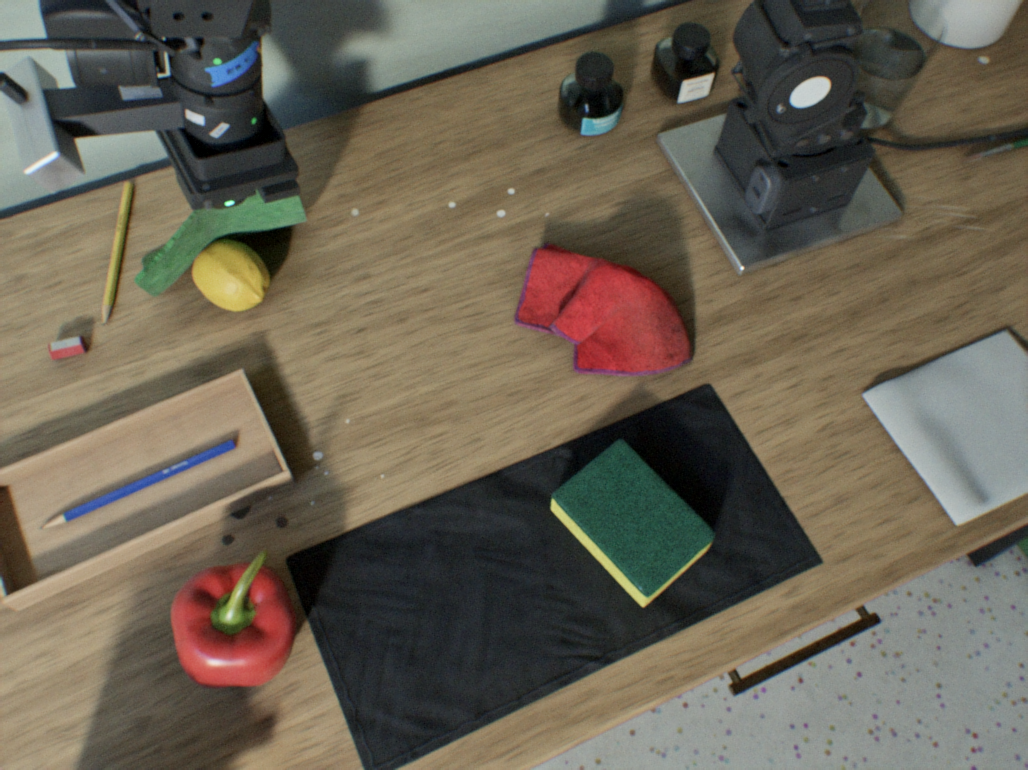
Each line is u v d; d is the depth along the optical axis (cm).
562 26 96.6
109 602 68.0
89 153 84.4
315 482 72.6
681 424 75.5
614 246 83.6
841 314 80.8
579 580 69.4
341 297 80.5
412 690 65.5
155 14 51.8
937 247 84.4
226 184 62.6
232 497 69.4
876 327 80.3
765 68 69.7
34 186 84.8
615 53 94.6
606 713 65.2
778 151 77.7
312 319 79.4
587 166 87.8
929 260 83.7
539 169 87.5
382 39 87.9
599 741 135.8
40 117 57.3
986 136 89.7
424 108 90.6
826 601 69.2
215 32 53.7
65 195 87.2
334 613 67.8
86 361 77.0
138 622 67.4
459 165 87.5
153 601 68.1
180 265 72.9
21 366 76.7
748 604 69.0
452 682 65.9
